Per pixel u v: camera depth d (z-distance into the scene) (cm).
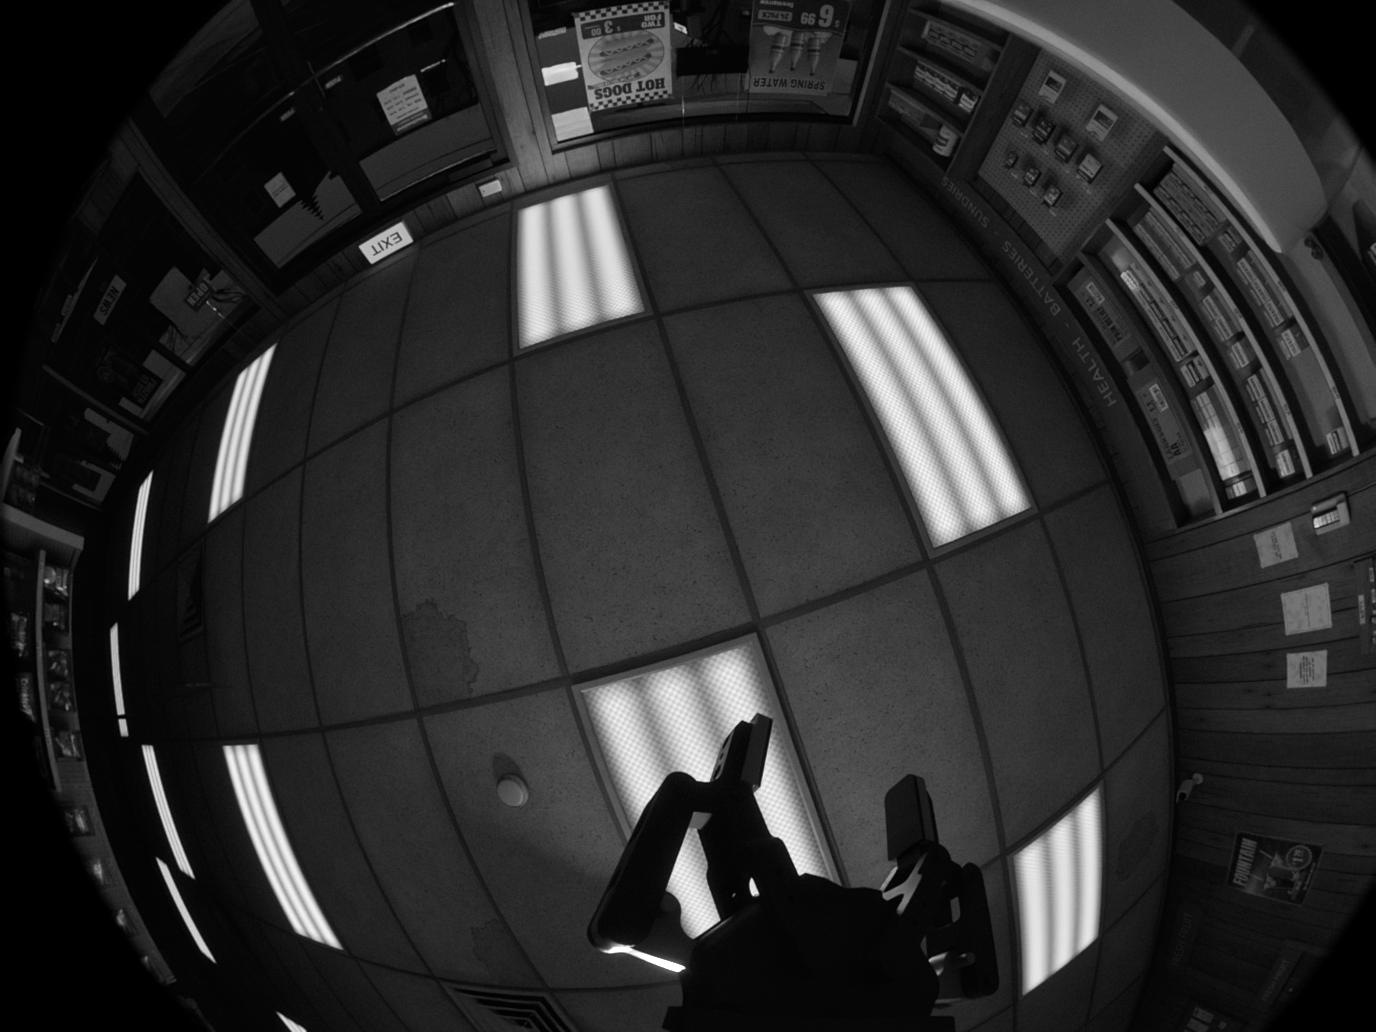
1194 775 95.1
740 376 143.4
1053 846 102.2
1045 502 139.6
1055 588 130.8
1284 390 48.3
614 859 99.8
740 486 132.7
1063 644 125.3
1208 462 88.0
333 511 120.7
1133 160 66.1
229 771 77.5
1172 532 117.3
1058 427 150.2
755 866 9.0
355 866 82.8
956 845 104.6
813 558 128.1
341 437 128.3
